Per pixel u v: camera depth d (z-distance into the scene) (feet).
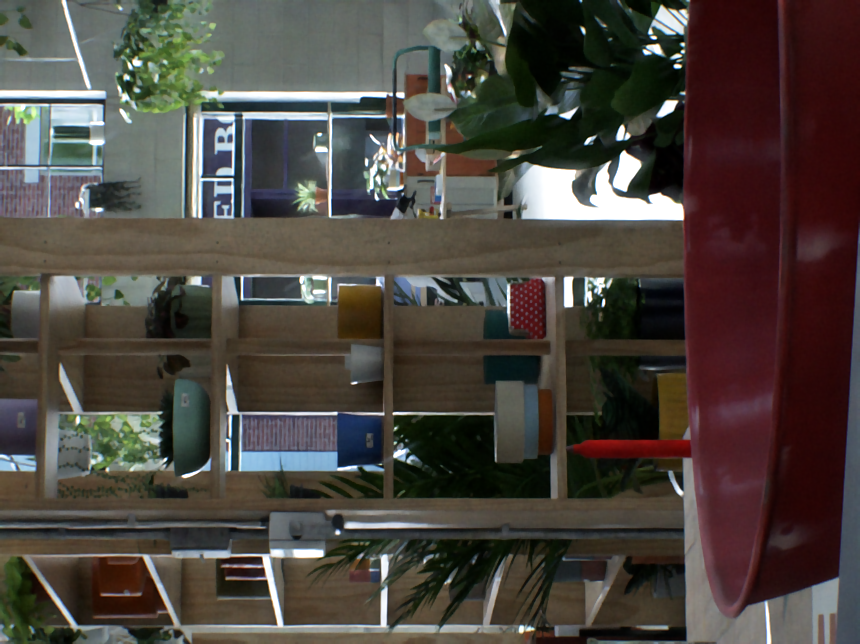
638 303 17.108
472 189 61.629
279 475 22.829
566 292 44.154
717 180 3.867
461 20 48.713
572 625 26.566
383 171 61.697
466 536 16.044
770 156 3.847
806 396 3.032
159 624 26.443
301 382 17.694
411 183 61.587
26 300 16.674
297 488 22.493
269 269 15.856
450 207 55.564
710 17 3.809
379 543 21.446
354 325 16.538
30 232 15.856
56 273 15.817
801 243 2.977
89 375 17.661
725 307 3.849
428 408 17.686
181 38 57.830
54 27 63.815
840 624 0.343
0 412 15.823
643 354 16.373
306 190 63.312
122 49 60.272
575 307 17.843
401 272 15.877
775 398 3.012
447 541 21.673
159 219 15.894
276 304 63.386
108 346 16.257
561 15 14.983
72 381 17.001
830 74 2.992
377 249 15.898
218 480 15.612
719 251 3.865
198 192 63.715
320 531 15.487
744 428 3.771
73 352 16.265
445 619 20.762
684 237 3.880
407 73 63.859
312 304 63.412
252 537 16.009
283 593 26.390
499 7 14.482
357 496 22.814
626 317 16.647
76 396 17.228
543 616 20.934
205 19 63.963
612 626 26.872
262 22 63.991
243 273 15.848
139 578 24.757
